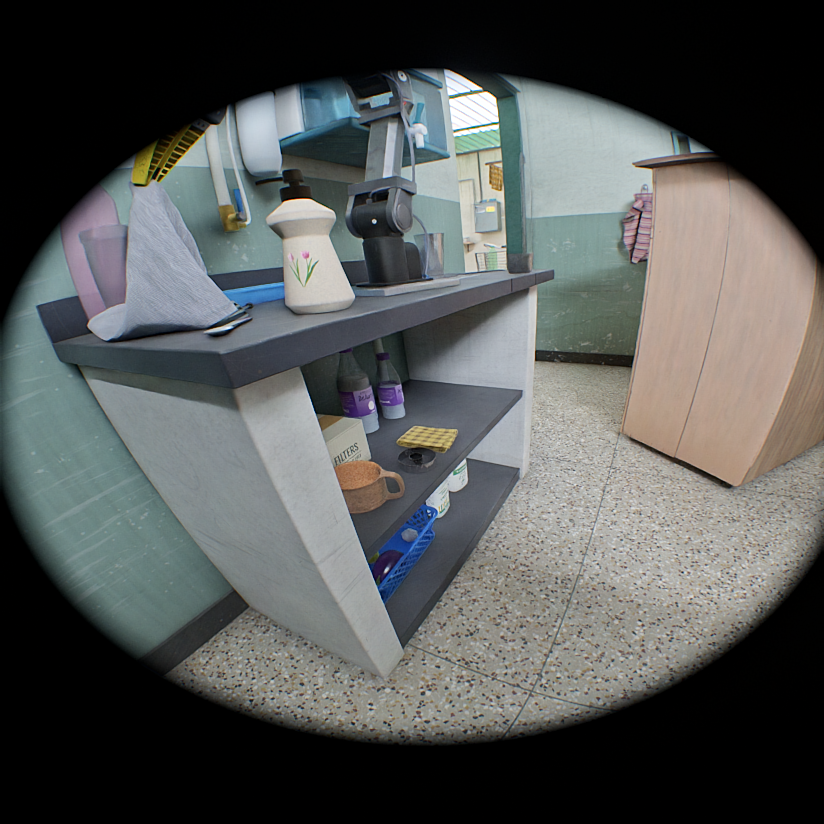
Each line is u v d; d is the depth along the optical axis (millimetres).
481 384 1146
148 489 613
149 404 401
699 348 1047
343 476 663
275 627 781
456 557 899
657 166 915
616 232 1954
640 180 1744
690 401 1132
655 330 1172
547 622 750
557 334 2450
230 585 796
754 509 998
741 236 812
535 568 903
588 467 1311
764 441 947
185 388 330
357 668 678
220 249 640
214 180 562
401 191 503
